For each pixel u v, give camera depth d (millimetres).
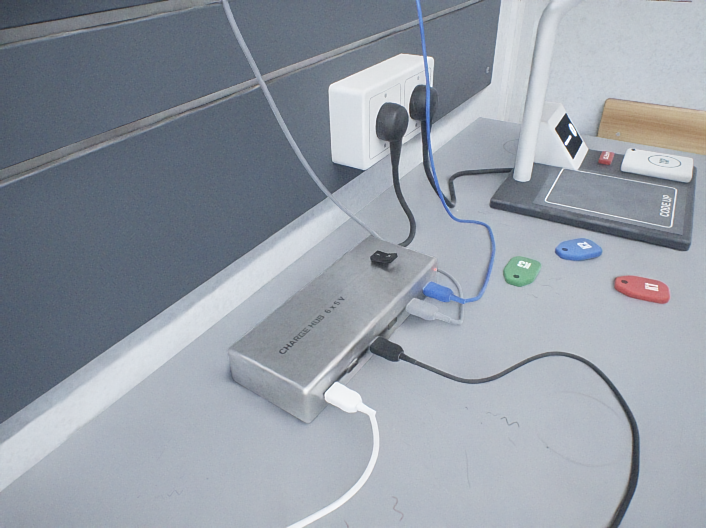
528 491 337
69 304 333
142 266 373
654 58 981
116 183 336
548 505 329
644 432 372
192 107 379
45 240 307
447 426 381
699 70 952
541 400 398
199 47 360
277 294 516
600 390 405
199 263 421
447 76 727
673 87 987
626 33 986
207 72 372
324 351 391
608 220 592
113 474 355
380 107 514
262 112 432
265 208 472
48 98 286
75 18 292
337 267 482
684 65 961
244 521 325
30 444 361
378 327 426
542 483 341
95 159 319
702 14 911
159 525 324
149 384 421
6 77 265
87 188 320
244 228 455
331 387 383
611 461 354
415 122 590
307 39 454
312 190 527
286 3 419
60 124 295
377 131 519
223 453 366
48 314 323
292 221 514
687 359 430
